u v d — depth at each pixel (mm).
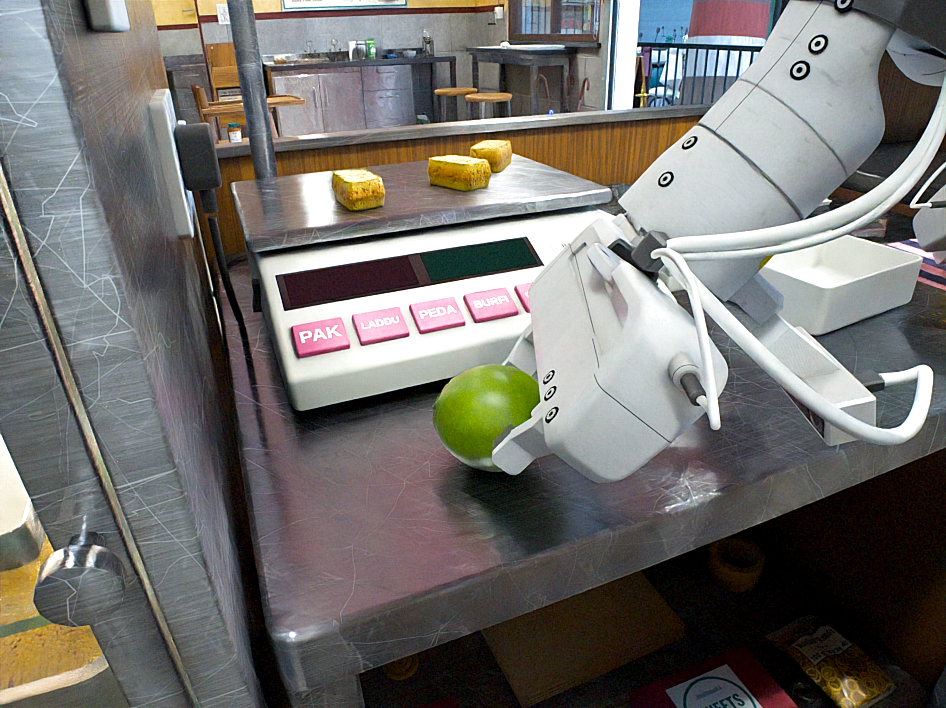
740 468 369
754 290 339
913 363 475
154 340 201
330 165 774
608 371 248
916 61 275
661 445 258
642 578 1115
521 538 324
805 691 944
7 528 323
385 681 987
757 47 4387
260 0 4708
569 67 4205
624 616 1044
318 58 4858
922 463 900
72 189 151
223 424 462
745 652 953
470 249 503
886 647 1015
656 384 249
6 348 167
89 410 176
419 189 578
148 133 327
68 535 197
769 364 254
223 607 226
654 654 1016
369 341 429
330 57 4860
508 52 4261
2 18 132
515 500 351
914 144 1095
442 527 333
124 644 223
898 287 551
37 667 461
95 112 172
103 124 182
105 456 183
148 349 185
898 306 570
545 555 315
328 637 280
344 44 5067
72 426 183
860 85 253
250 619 322
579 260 385
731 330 261
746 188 274
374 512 345
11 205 160
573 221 546
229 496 370
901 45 272
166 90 455
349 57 5102
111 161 185
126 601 216
